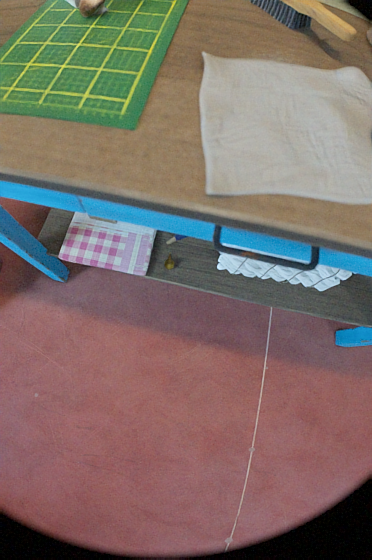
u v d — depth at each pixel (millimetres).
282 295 734
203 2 380
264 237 334
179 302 945
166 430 798
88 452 772
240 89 296
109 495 725
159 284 970
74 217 804
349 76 303
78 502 714
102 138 270
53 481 736
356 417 795
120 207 352
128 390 842
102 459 765
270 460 759
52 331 909
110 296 954
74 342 896
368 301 724
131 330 911
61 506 707
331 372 853
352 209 239
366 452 747
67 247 767
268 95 289
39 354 881
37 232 1048
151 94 294
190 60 318
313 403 818
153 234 785
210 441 784
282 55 326
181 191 246
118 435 792
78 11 368
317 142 264
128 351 886
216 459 764
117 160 259
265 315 927
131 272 740
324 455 756
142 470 754
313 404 817
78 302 947
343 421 793
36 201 406
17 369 861
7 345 890
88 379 853
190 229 362
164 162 258
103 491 729
